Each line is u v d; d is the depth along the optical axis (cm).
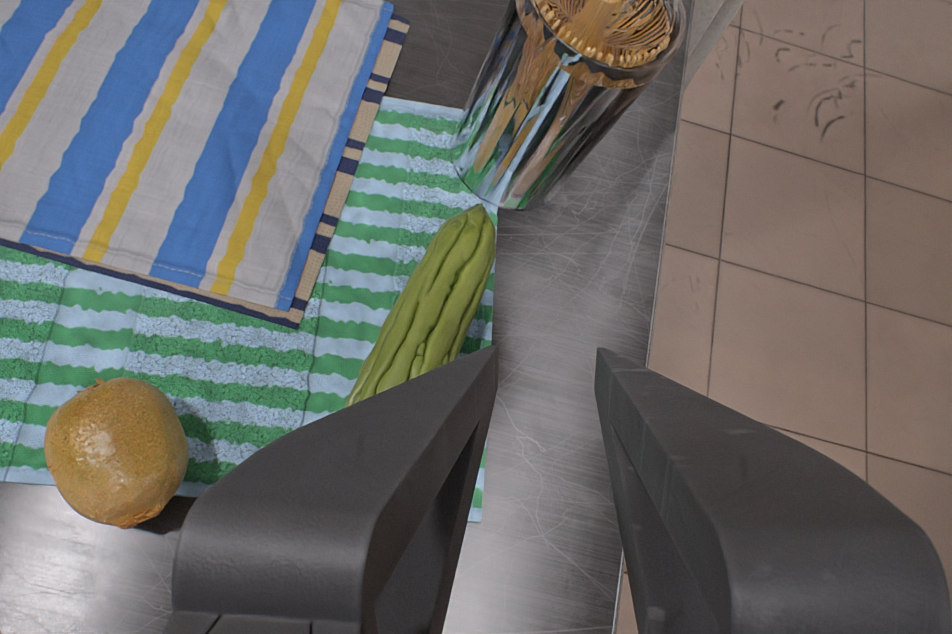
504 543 32.5
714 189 160.5
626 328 37.6
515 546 32.5
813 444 141.6
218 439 31.5
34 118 35.3
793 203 163.0
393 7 42.5
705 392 141.6
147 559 29.6
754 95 173.1
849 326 153.4
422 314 31.3
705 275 151.6
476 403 12.5
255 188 36.0
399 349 30.6
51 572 28.9
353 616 7.1
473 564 31.9
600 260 38.9
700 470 8.5
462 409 11.3
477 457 13.1
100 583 29.0
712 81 172.4
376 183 37.6
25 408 30.5
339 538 7.2
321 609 7.2
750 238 157.3
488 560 32.1
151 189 35.0
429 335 31.2
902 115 179.6
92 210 34.1
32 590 28.5
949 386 152.4
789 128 171.2
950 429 148.5
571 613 31.9
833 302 155.0
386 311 35.1
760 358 146.6
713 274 152.1
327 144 37.7
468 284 32.7
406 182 38.0
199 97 37.4
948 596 6.6
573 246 38.9
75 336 32.0
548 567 32.4
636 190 41.0
